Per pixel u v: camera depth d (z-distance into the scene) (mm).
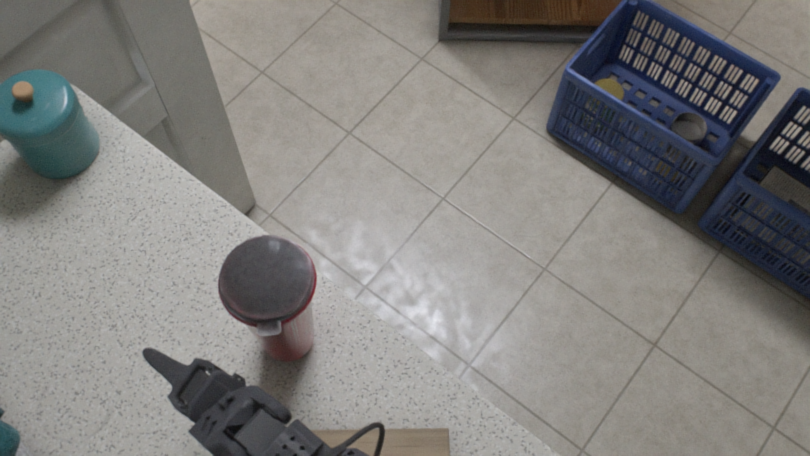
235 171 1748
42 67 1128
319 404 818
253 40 2143
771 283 1869
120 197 915
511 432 809
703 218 1878
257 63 2111
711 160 1707
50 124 841
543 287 1856
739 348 1801
